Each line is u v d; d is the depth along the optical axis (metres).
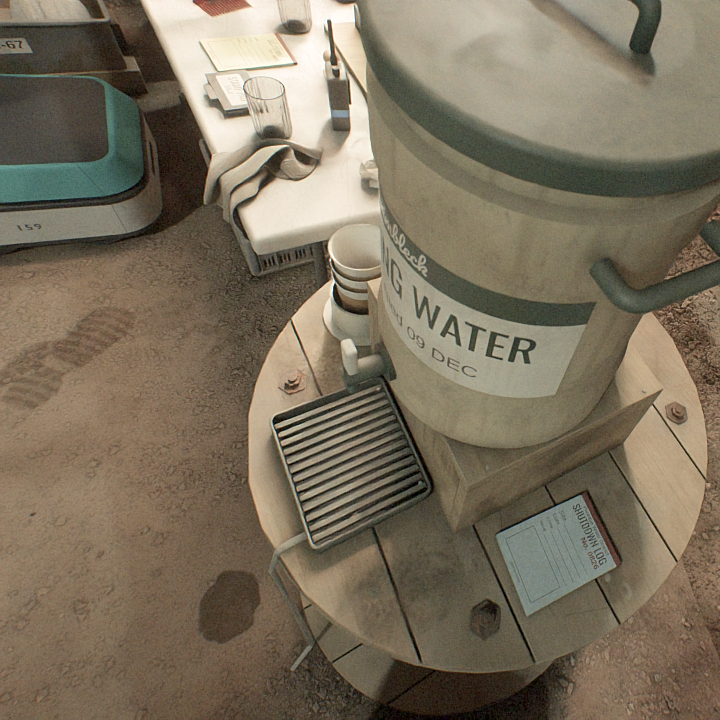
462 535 0.837
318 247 1.369
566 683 1.376
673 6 0.481
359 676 1.277
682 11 0.479
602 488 0.918
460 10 0.417
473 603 0.792
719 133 0.402
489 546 0.836
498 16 0.420
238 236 1.763
